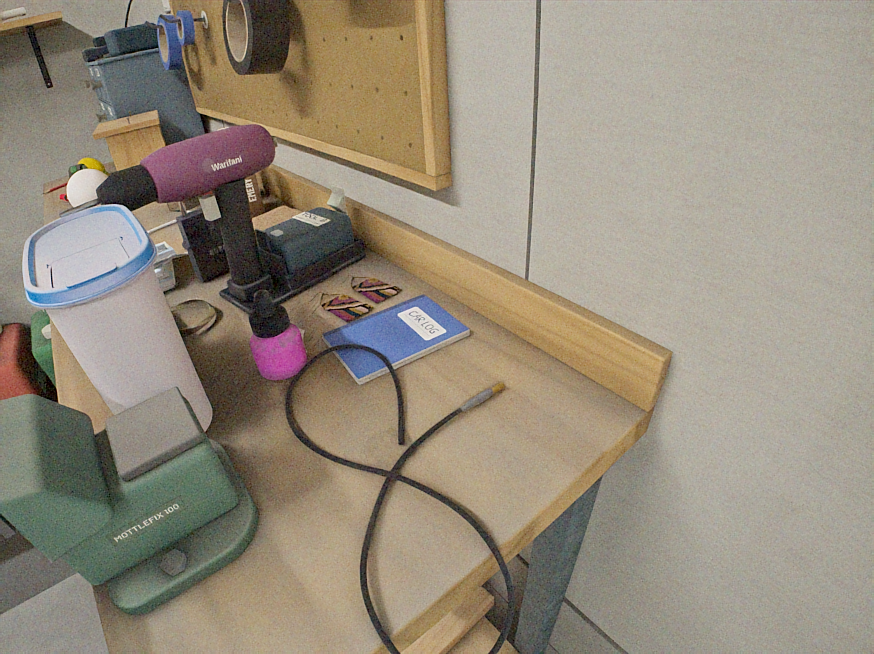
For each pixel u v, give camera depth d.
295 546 0.312
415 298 0.544
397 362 0.454
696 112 0.273
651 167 0.314
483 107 0.412
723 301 0.313
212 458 0.288
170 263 0.658
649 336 0.377
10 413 0.250
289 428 0.402
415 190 0.550
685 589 0.462
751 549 0.373
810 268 0.256
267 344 0.431
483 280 0.492
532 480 0.345
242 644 0.258
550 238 0.418
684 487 0.410
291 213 0.732
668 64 0.272
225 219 0.508
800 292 0.267
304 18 0.532
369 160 0.552
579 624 0.675
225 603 0.279
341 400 0.425
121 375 0.322
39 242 0.355
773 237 0.268
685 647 0.499
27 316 1.632
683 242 0.319
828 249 0.244
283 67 0.628
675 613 0.491
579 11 0.301
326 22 0.501
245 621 0.270
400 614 0.271
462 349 0.476
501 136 0.411
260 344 0.432
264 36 0.519
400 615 0.271
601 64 0.308
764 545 0.360
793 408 0.299
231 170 0.475
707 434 0.368
